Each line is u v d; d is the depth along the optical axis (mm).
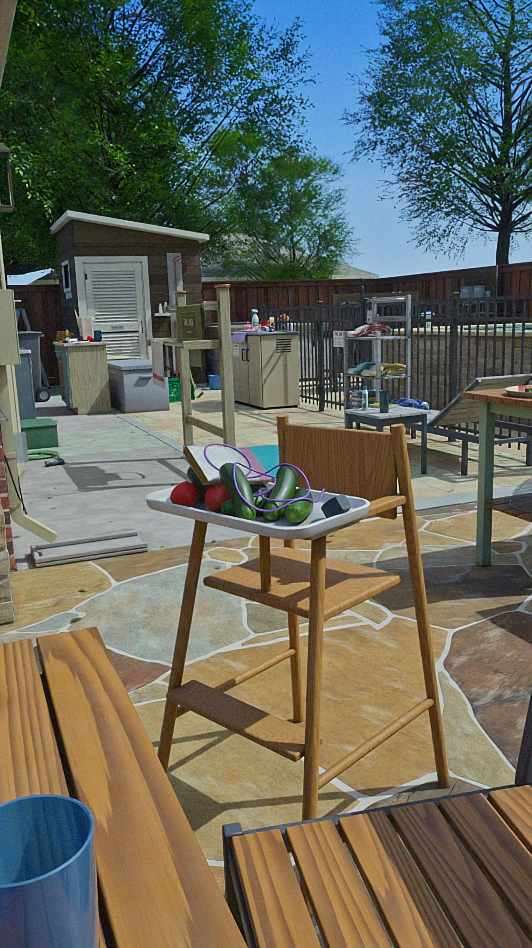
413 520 1699
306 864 1015
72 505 4870
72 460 6445
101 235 11787
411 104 15085
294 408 9402
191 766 1999
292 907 943
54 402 11127
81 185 13719
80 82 12512
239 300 15124
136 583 3394
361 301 7782
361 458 1736
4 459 3595
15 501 3644
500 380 5253
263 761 2009
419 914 925
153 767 734
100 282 11941
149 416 9125
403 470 1668
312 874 997
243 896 990
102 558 3776
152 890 576
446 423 5775
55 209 12919
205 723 2207
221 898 566
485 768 1946
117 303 12087
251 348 9407
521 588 3172
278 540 3964
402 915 924
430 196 16023
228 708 1664
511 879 976
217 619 2960
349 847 1056
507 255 16047
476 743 2058
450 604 3028
